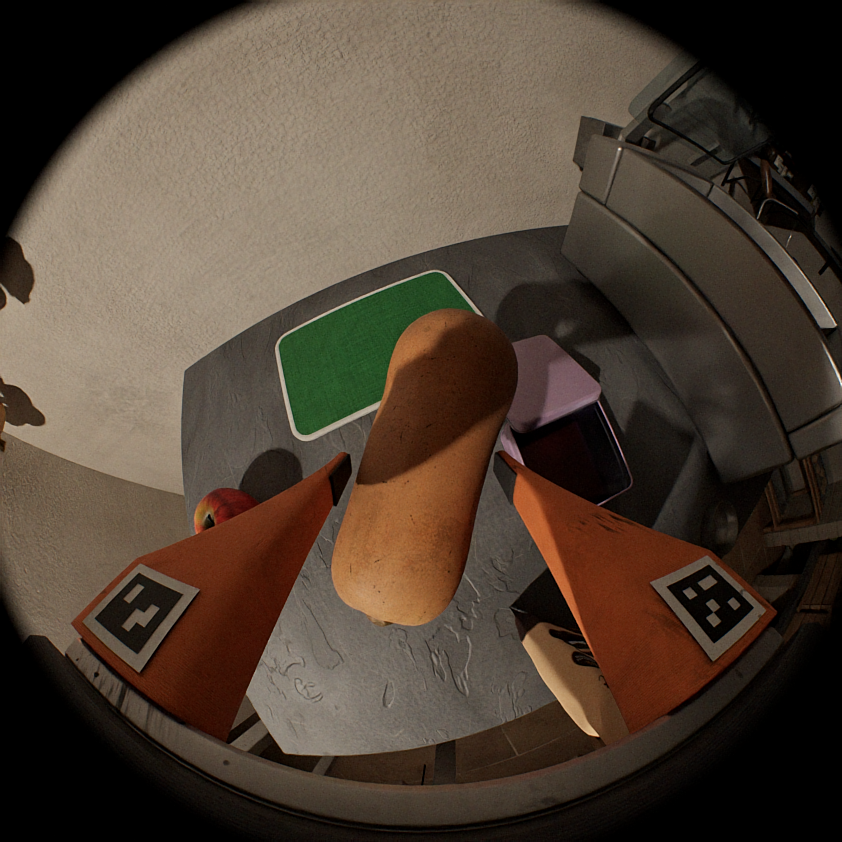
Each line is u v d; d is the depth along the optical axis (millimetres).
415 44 82
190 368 317
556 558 51
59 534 171
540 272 316
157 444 410
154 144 70
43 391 136
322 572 211
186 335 279
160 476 501
